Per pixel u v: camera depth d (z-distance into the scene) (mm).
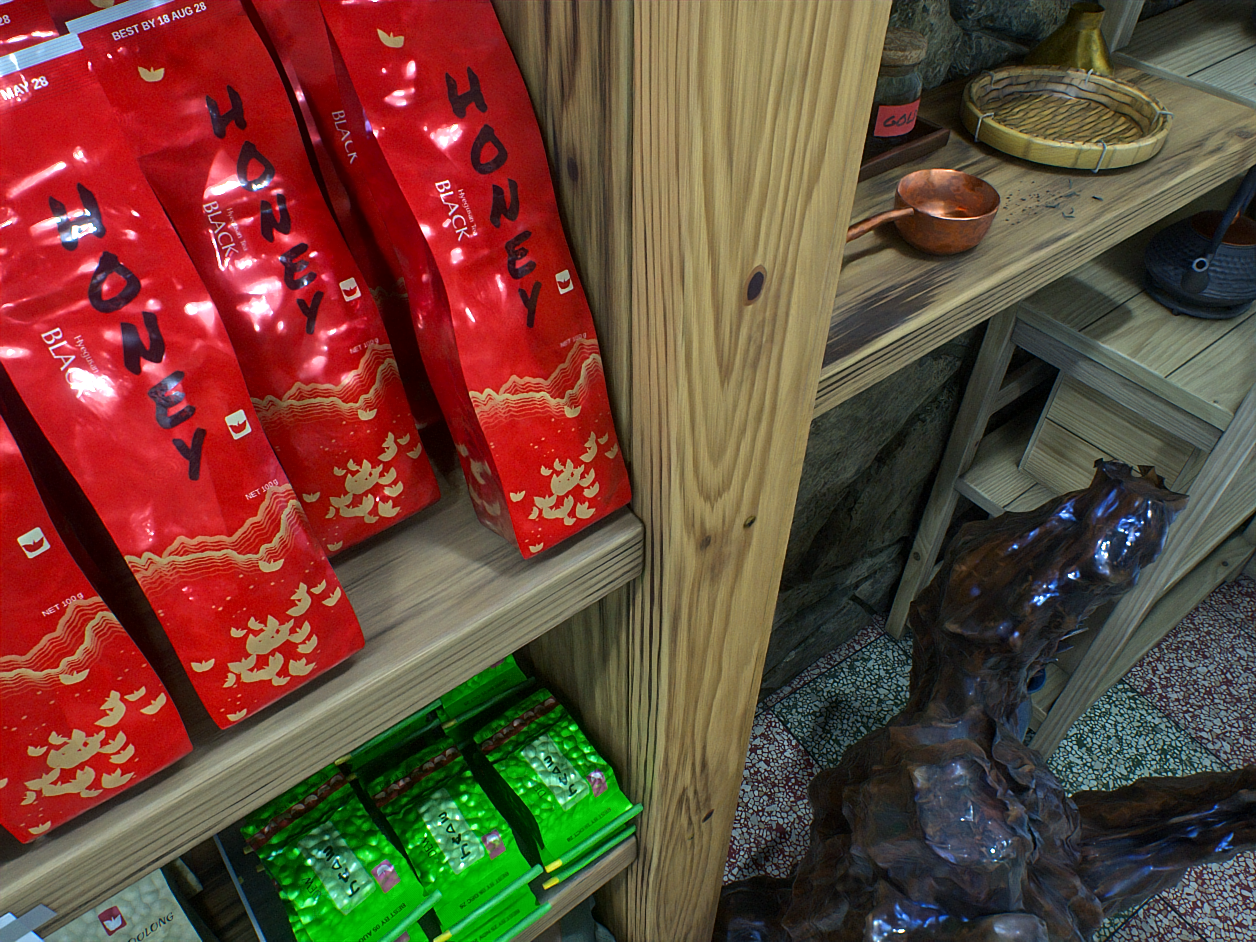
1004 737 864
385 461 460
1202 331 1198
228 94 390
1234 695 1723
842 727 1674
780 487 526
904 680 1745
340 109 442
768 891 1377
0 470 306
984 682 946
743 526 524
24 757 342
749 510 518
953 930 684
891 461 1399
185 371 339
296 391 419
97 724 356
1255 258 1154
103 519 337
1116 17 994
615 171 377
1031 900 801
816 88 353
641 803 731
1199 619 1847
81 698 350
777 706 1705
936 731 800
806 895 1088
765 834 1533
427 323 424
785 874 1487
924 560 1638
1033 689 1389
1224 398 1102
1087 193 756
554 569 473
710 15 302
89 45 368
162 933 610
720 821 829
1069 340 1214
